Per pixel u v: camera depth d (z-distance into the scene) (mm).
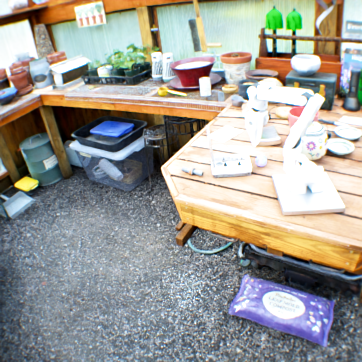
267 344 1225
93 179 2564
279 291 1318
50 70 2062
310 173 715
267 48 1597
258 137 853
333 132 1053
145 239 1892
